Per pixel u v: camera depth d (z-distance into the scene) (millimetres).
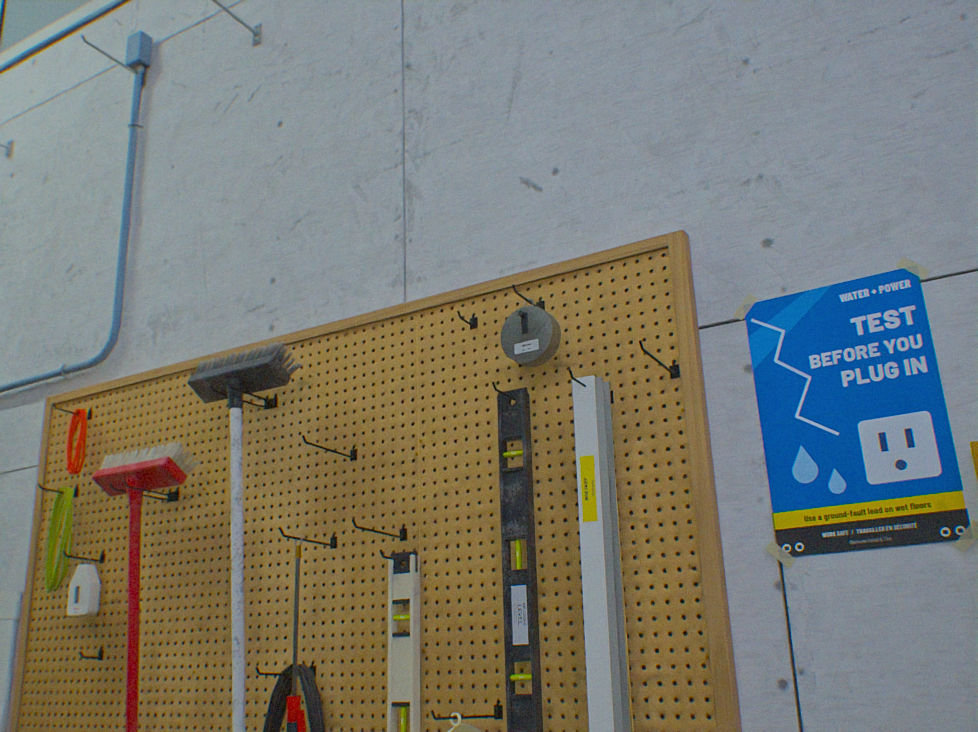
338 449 1963
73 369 2522
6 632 2421
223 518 2091
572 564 1622
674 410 1592
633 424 1625
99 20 2935
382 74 2203
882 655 1361
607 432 1563
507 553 1648
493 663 1656
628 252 1704
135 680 2000
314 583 1911
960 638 1314
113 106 2775
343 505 1920
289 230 2243
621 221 1766
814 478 1467
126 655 2150
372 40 2250
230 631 2000
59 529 2349
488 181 1958
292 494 2001
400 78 2169
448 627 1722
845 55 1611
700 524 1514
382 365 1955
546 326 1686
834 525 1435
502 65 2014
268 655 1930
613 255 1719
